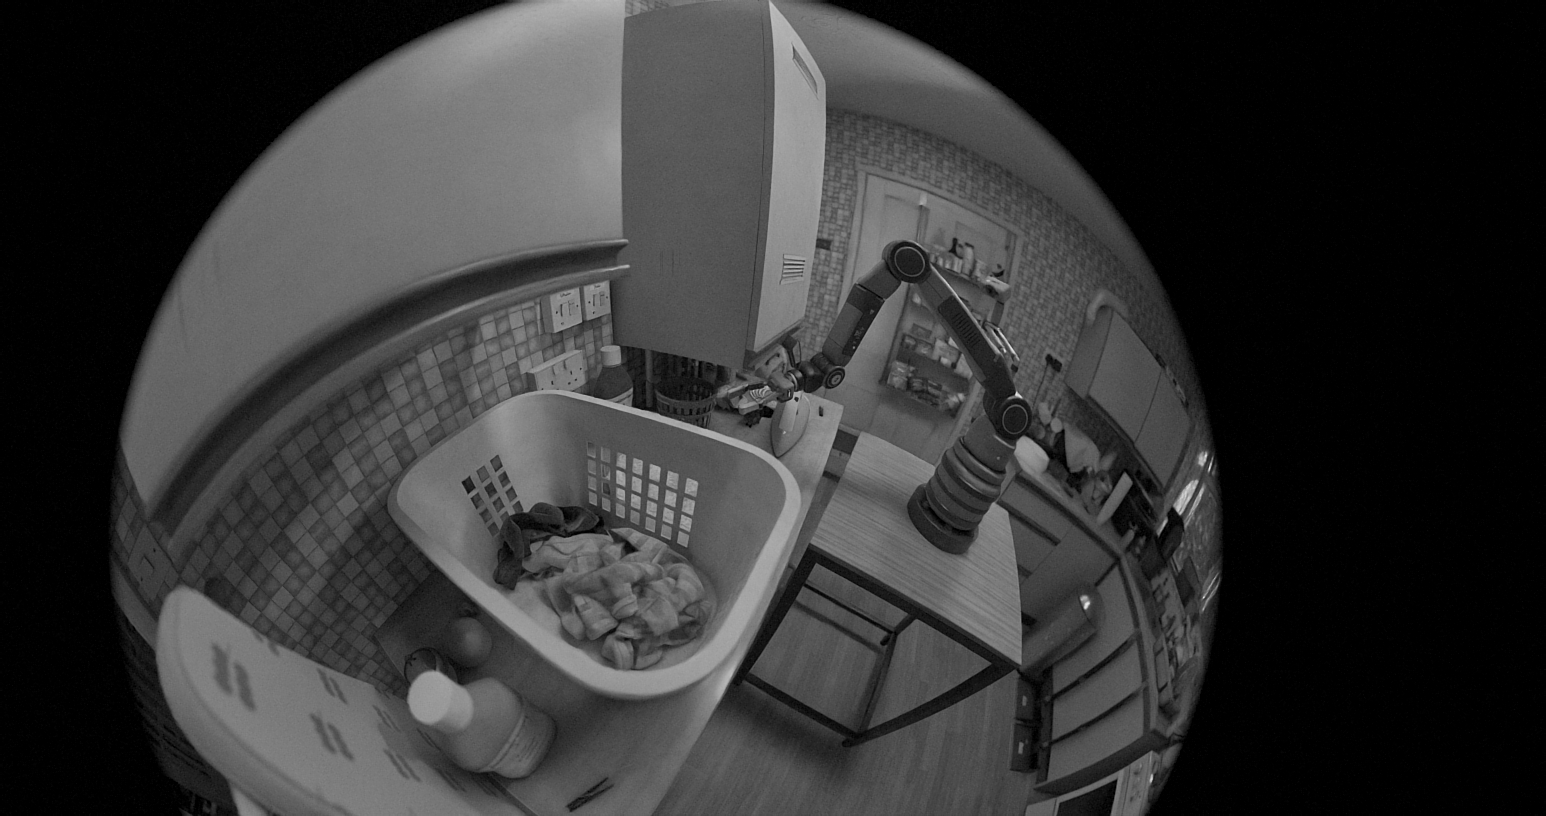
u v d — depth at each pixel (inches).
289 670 5.19
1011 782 31.23
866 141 26.30
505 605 11.39
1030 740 35.42
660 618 17.90
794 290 29.27
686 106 11.17
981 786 33.34
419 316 6.95
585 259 10.95
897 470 32.25
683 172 16.34
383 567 19.46
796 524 27.65
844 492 29.36
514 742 12.27
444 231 5.68
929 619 21.59
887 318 54.21
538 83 3.26
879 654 54.63
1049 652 38.40
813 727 46.97
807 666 54.15
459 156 4.14
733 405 38.68
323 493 13.63
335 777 3.84
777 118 10.26
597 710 17.93
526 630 10.80
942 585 22.33
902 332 52.62
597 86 4.58
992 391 16.03
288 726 3.49
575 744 16.53
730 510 20.21
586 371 30.64
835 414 41.29
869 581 23.71
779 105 9.32
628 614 18.55
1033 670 42.70
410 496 16.84
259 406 3.72
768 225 17.39
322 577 14.85
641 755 16.29
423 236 5.27
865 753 42.95
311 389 4.72
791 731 46.84
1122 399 17.40
